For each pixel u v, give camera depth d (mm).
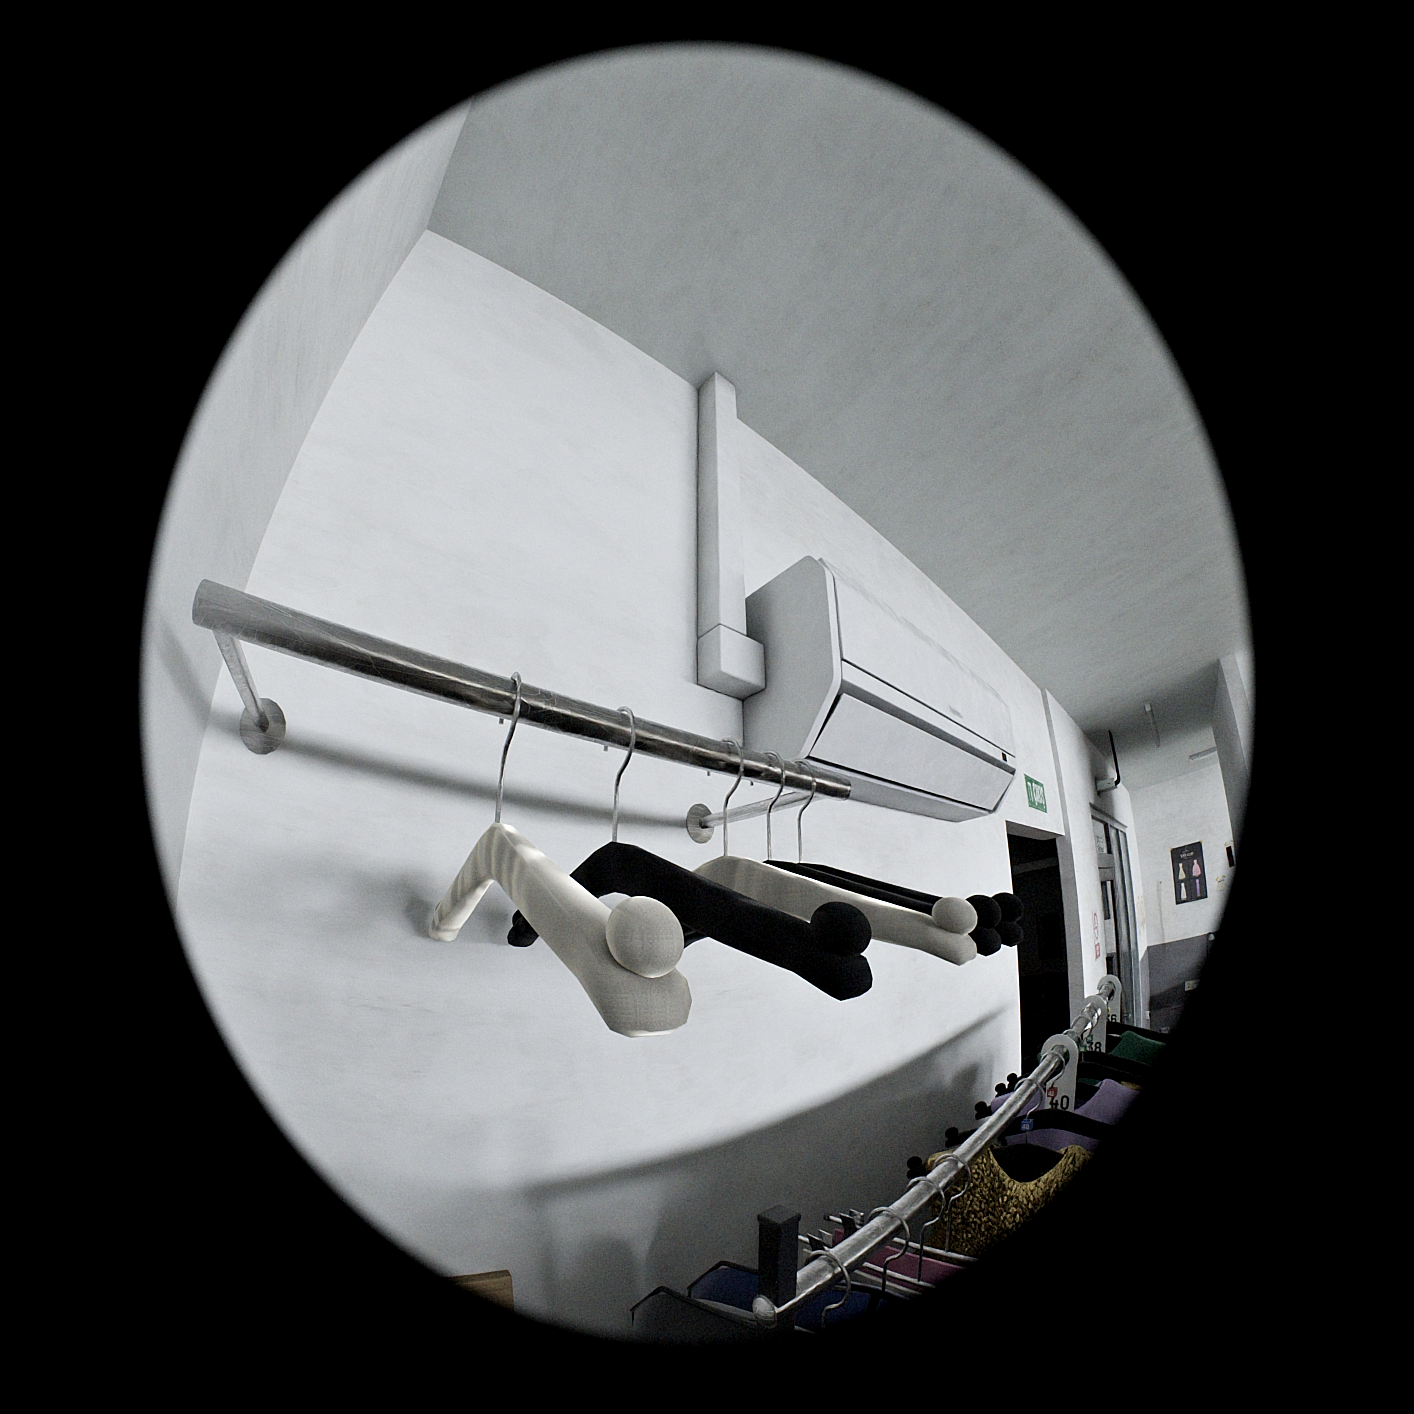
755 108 548
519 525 668
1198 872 4039
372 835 458
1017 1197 485
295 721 432
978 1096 1065
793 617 796
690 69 498
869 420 1081
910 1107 877
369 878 445
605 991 128
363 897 436
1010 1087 875
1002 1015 1244
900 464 1189
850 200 666
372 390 562
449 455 621
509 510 663
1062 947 4377
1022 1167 535
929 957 1043
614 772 667
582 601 704
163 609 235
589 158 613
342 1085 364
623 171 637
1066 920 2010
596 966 137
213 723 373
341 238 337
